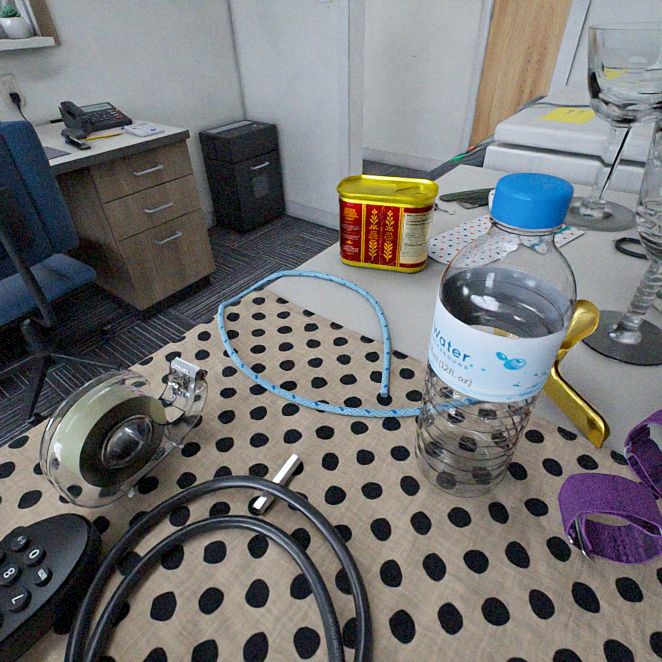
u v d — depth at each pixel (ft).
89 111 5.685
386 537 0.743
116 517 0.789
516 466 0.846
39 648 0.631
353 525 0.762
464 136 10.212
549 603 0.656
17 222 3.687
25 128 3.535
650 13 4.327
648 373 1.045
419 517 0.770
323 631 0.635
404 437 0.911
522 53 8.689
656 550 0.659
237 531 0.761
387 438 0.911
